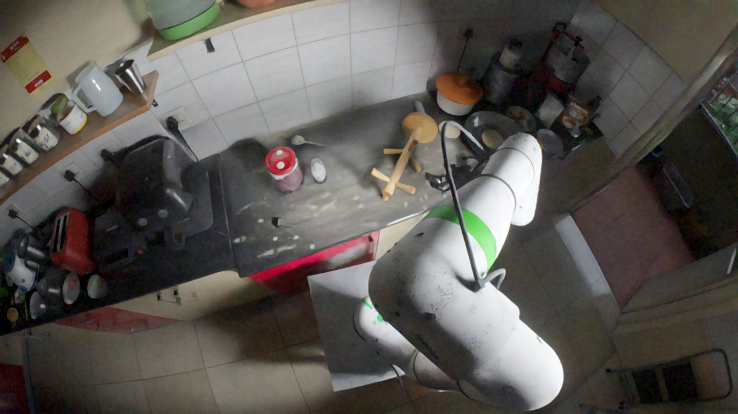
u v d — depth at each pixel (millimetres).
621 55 931
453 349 252
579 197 1685
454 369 255
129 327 1195
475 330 249
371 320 620
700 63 528
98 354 1301
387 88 1211
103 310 851
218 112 955
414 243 315
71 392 1076
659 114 841
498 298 276
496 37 1125
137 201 672
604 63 1054
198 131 984
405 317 278
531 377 227
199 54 723
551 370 229
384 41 973
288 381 1388
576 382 1291
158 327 1388
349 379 749
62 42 419
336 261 1216
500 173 443
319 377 1409
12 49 303
